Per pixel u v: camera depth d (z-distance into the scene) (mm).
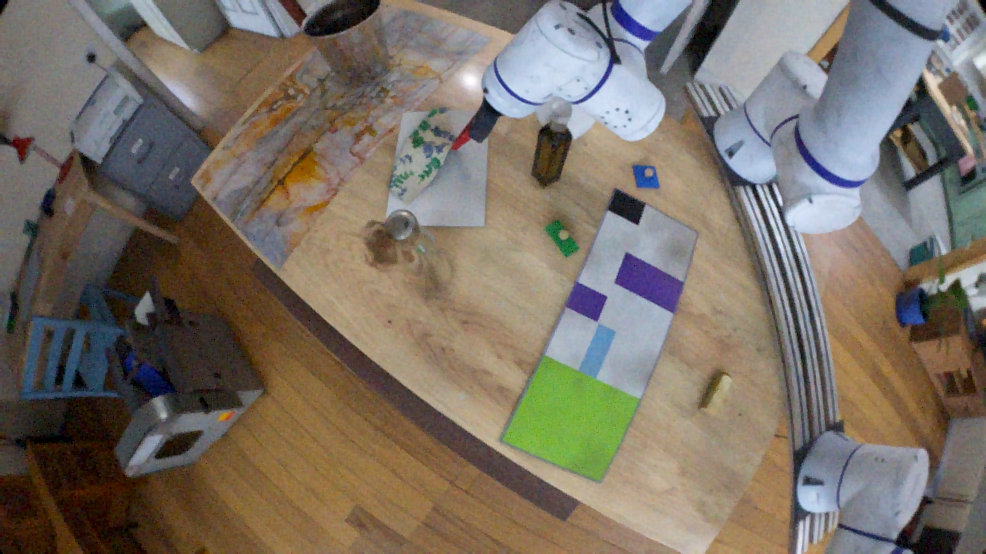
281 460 1268
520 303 657
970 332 786
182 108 1457
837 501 394
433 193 702
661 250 677
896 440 1173
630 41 425
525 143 736
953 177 1461
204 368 987
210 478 1225
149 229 1270
